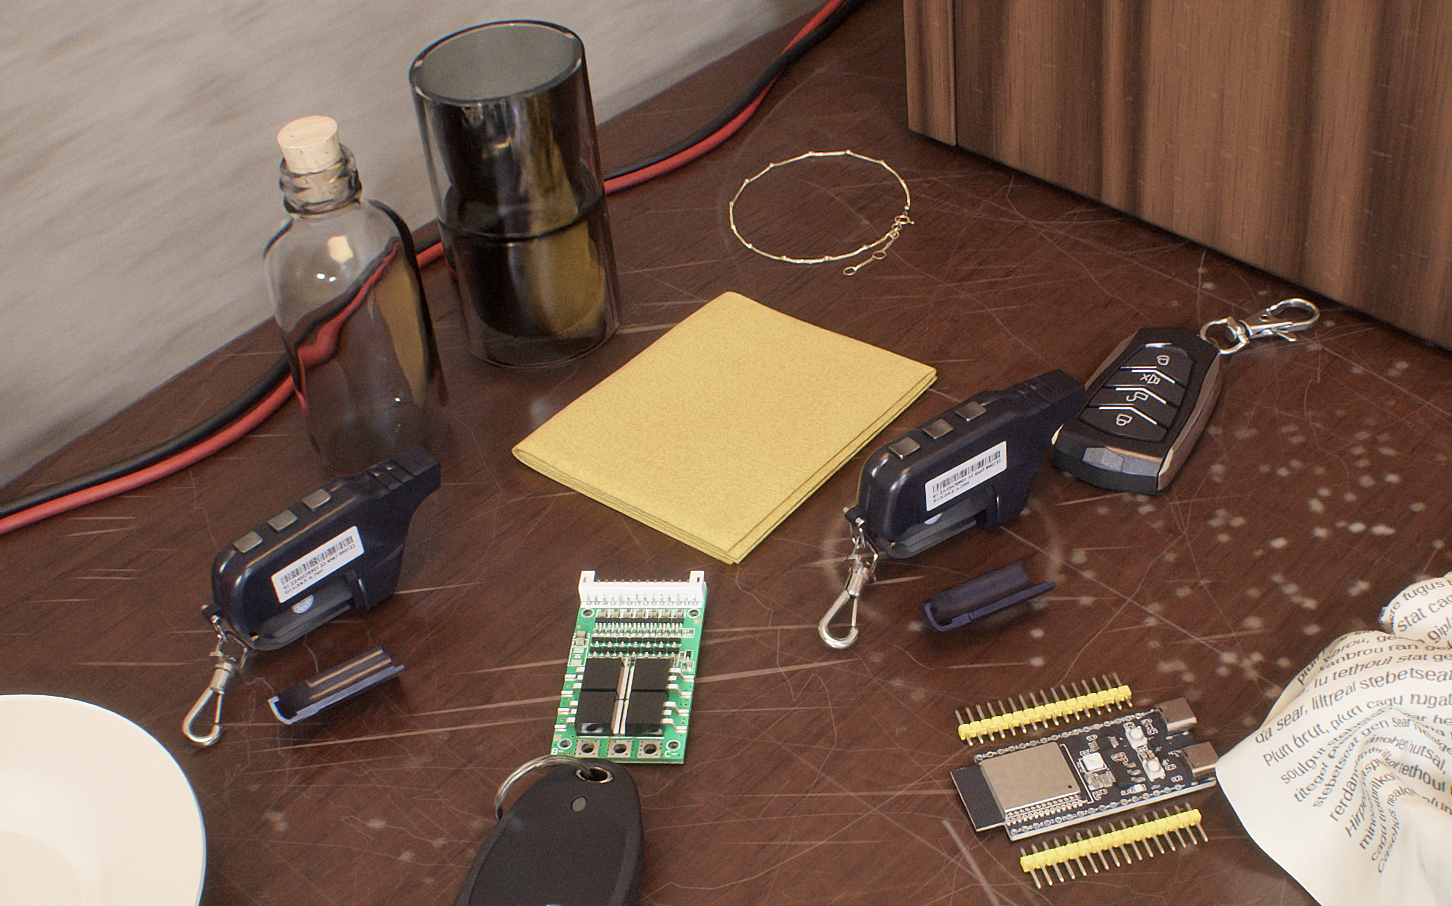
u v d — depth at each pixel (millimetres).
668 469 509
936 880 415
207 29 541
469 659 469
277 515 459
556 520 505
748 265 586
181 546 505
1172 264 577
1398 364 537
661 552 494
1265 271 565
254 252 594
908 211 603
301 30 568
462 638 475
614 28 671
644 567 490
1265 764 403
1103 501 500
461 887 419
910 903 411
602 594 474
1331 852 405
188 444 535
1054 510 499
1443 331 531
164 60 535
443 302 581
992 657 462
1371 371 535
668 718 449
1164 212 578
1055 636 466
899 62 675
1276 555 483
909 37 608
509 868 401
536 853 404
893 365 538
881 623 472
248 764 447
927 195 610
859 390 530
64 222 534
